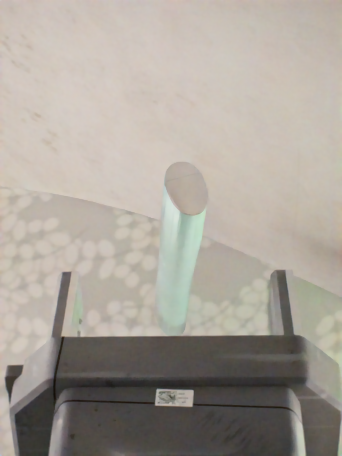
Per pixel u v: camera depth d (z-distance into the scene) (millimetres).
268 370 415
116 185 789
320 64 526
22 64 704
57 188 858
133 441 393
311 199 646
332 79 531
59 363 420
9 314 650
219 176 687
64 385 414
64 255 662
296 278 658
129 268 660
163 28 575
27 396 419
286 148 612
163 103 645
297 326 453
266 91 573
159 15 566
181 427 397
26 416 423
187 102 628
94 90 679
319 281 739
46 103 734
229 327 647
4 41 689
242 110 602
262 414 402
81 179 815
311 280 745
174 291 588
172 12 557
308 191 640
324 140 583
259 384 413
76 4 603
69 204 675
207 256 662
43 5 624
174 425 398
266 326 647
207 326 647
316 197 641
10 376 434
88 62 652
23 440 430
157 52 599
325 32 503
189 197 511
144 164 732
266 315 649
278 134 603
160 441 392
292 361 419
